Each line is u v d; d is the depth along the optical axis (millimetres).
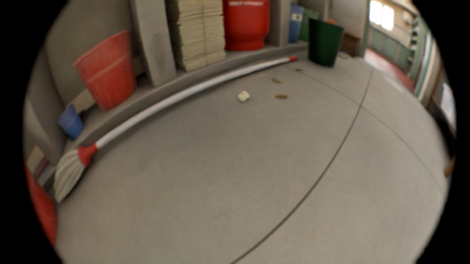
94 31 310
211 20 487
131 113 468
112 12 321
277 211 256
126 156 350
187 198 279
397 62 2072
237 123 422
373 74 831
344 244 182
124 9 360
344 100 506
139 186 290
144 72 667
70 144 319
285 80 596
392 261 88
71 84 349
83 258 99
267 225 239
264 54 762
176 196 281
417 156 271
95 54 258
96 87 340
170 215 251
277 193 282
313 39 683
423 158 252
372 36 2389
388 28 1896
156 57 434
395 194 216
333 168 309
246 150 359
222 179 309
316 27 609
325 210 244
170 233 224
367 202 231
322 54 707
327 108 465
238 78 610
